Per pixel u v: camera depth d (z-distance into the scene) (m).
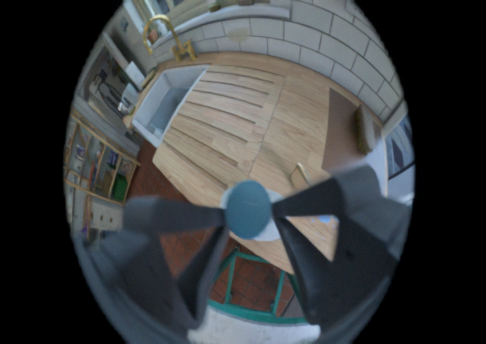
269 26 0.308
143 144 1.877
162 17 0.298
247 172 0.302
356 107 0.273
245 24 0.340
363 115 0.214
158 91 0.721
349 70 0.237
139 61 0.843
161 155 0.393
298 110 0.320
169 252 1.185
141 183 1.607
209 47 0.519
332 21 0.151
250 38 0.393
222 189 0.306
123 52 0.701
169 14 0.410
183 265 1.112
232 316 0.228
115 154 1.240
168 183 1.450
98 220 0.871
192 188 0.324
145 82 0.662
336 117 0.284
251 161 0.308
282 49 0.368
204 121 0.383
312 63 0.336
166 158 0.381
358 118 0.248
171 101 0.762
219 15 0.323
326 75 0.331
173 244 1.205
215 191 0.307
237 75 0.428
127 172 1.554
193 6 0.365
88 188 0.815
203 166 0.335
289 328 0.177
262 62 0.418
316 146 0.279
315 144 0.281
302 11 0.192
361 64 0.175
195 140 0.376
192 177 0.334
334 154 0.260
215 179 0.323
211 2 0.280
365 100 0.252
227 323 0.217
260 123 0.333
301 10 0.191
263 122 0.332
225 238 0.076
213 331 0.211
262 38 0.369
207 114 0.389
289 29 0.278
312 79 0.344
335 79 0.312
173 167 0.361
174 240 1.216
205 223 0.053
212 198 0.304
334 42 0.205
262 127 0.328
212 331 0.211
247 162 0.310
